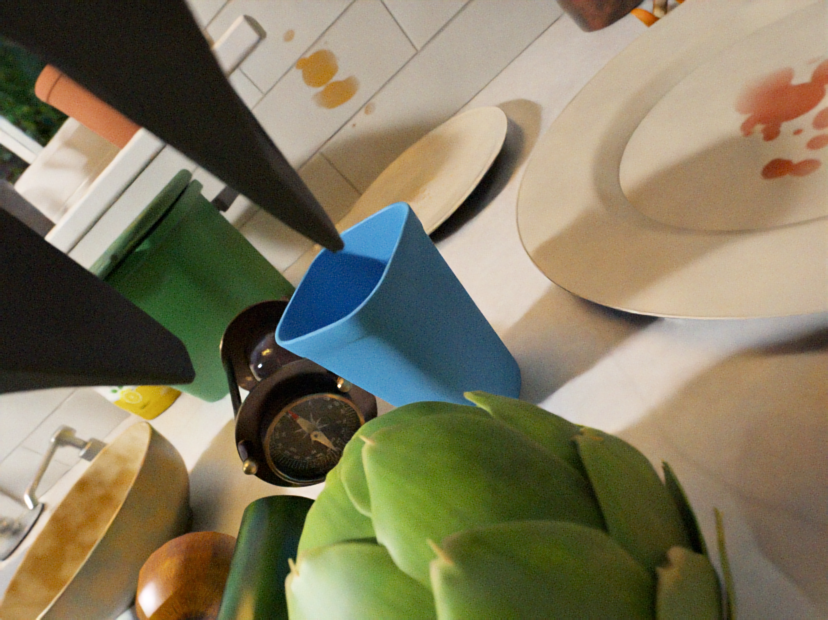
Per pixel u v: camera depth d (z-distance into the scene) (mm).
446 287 183
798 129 200
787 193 184
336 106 506
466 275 313
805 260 150
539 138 364
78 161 704
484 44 501
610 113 286
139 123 61
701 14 282
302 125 511
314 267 212
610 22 401
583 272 211
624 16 398
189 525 348
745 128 219
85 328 99
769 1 255
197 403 511
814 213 172
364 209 498
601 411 187
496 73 519
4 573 622
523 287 266
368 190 514
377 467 100
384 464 99
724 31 268
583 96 312
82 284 106
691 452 156
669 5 357
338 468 122
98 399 648
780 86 220
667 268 184
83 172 699
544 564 78
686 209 213
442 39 492
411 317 164
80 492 382
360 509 99
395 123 527
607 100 295
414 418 116
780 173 191
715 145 226
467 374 188
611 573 80
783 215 180
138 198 520
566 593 76
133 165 498
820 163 183
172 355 114
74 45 51
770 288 151
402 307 161
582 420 190
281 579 196
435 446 98
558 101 382
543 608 75
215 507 344
